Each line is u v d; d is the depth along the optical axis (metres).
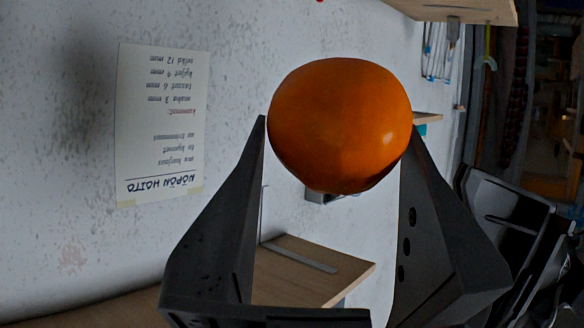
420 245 0.128
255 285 0.509
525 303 0.189
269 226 0.676
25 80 0.304
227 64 0.552
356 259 0.627
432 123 1.504
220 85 0.545
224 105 0.556
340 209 0.905
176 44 0.471
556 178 3.635
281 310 0.088
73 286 0.350
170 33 0.460
